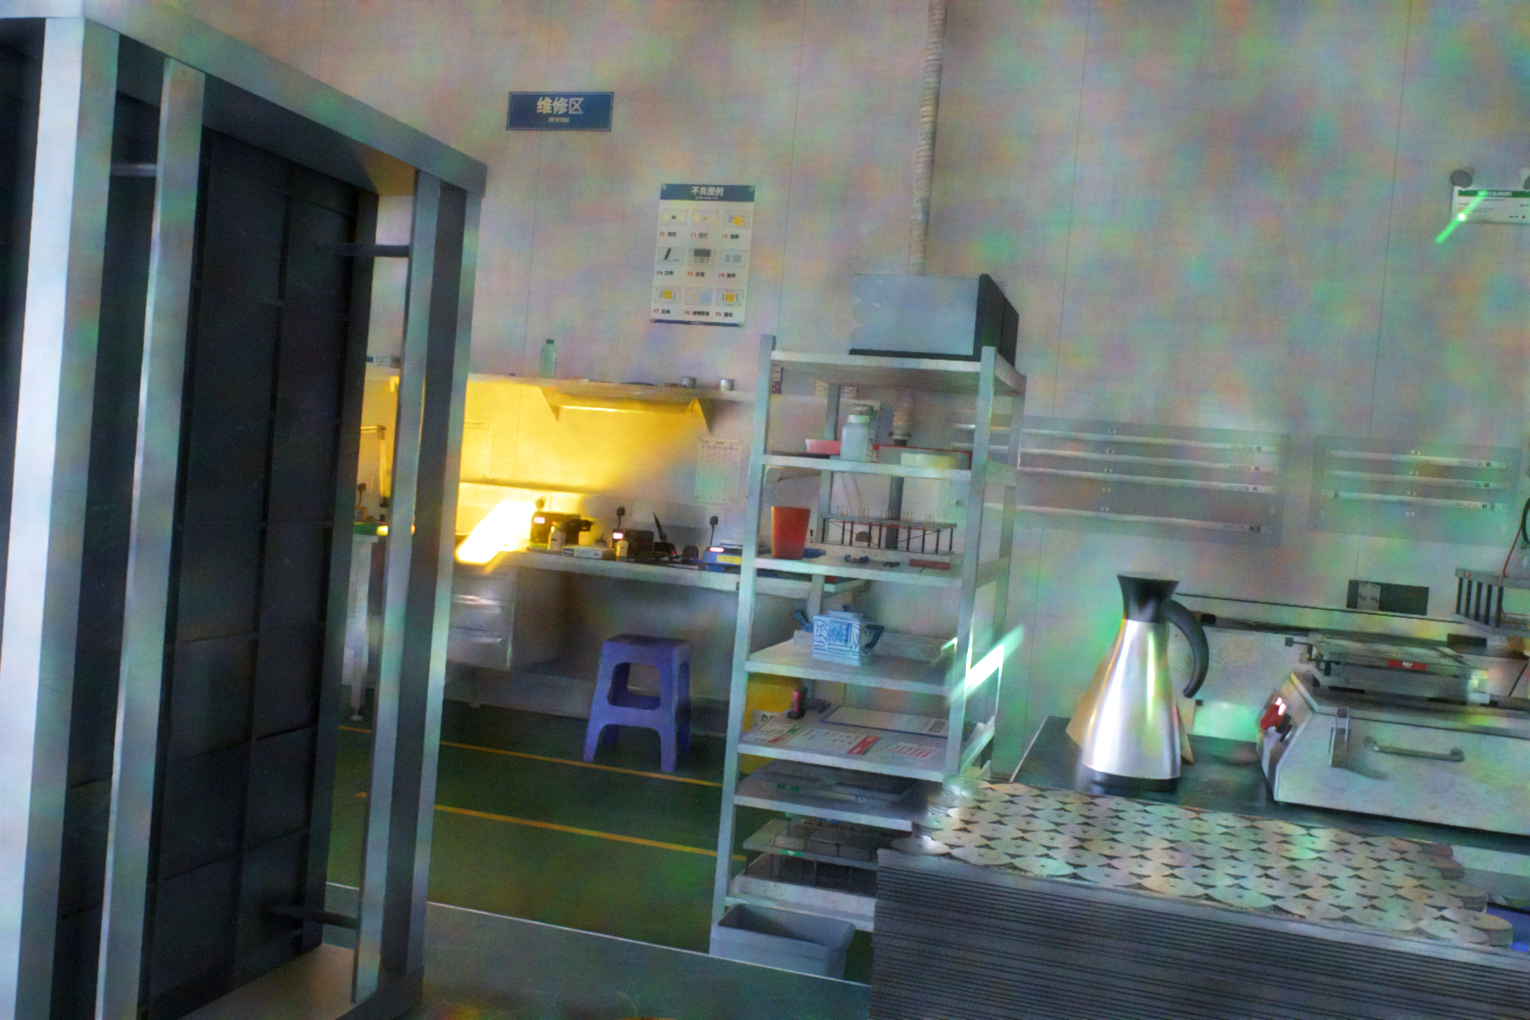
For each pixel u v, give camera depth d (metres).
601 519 5.956
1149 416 5.308
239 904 0.849
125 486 0.731
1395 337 5.061
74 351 0.589
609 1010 0.941
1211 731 5.245
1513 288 4.950
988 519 5.472
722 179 5.798
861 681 2.592
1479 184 4.981
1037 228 5.428
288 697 0.886
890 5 5.593
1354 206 5.100
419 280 0.851
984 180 5.486
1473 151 4.986
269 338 0.836
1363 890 0.646
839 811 2.605
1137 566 5.321
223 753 0.822
